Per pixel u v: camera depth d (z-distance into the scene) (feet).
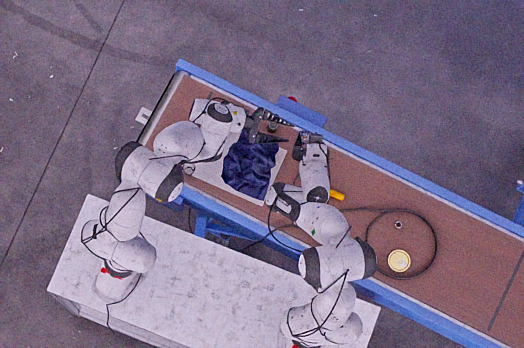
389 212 9.809
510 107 12.765
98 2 13.102
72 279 9.596
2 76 12.904
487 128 12.710
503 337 9.551
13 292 12.328
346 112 12.768
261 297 9.547
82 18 13.058
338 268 7.355
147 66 12.916
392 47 12.943
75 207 12.541
